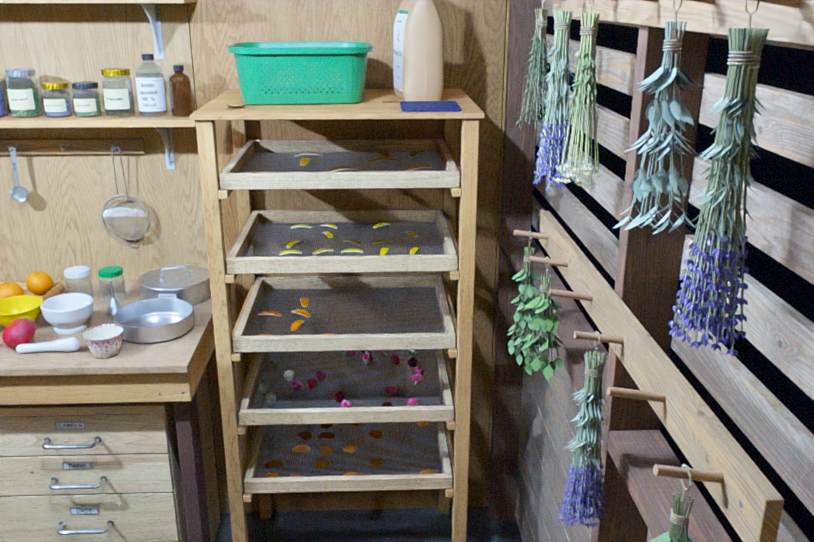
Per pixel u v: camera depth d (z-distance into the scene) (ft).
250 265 6.433
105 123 7.024
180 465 6.749
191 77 7.464
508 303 8.089
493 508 8.919
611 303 4.015
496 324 8.249
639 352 3.598
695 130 3.779
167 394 6.377
